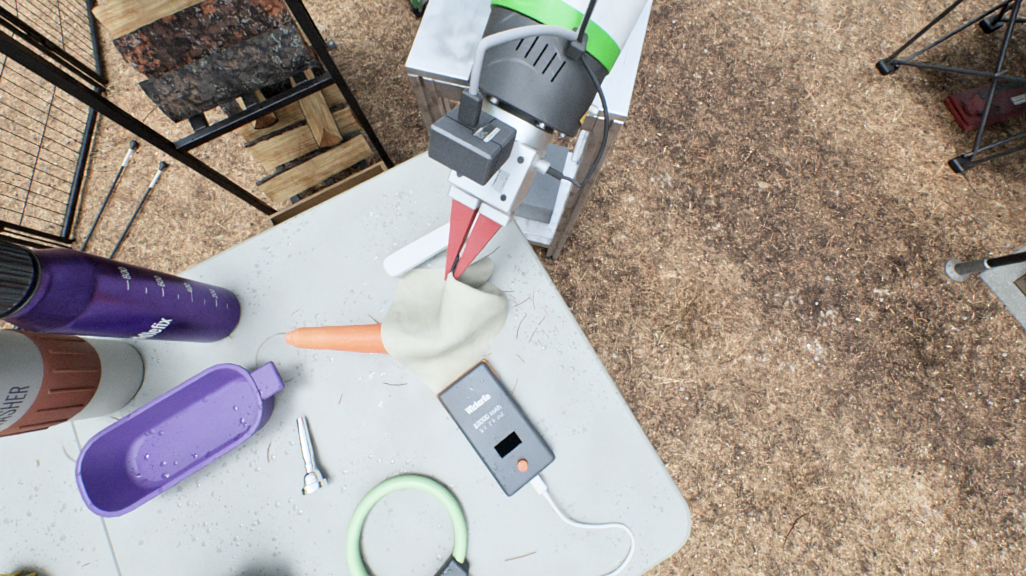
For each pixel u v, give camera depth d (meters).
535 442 0.391
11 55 0.537
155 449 0.408
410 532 0.395
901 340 1.172
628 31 0.240
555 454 0.411
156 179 1.272
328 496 0.403
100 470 0.381
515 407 0.399
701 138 1.317
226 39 0.801
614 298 1.199
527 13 0.219
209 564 0.389
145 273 0.334
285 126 1.208
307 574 0.387
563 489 0.404
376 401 0.423
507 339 0.437
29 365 0.323
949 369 1.154
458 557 0.376
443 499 0.388
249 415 0.416
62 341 0.360
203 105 0.790
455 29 0.526
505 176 0.284
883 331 1.178
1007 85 1.320
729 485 1.086
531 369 0.430
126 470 0.400
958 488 1.085
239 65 0.766
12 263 0.242
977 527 1.064
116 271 0.305
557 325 0.441
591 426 0.417
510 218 0.319
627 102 0.502
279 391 0.425
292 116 1.195
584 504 0.401
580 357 0.433
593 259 1.226
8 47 0.528
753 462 1.099
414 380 0.428
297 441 0.414
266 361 0.432
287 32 0.766
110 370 0.390
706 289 1.206
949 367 1.155
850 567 1.043
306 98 1.061
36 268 0.257
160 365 0.431
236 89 0.793
